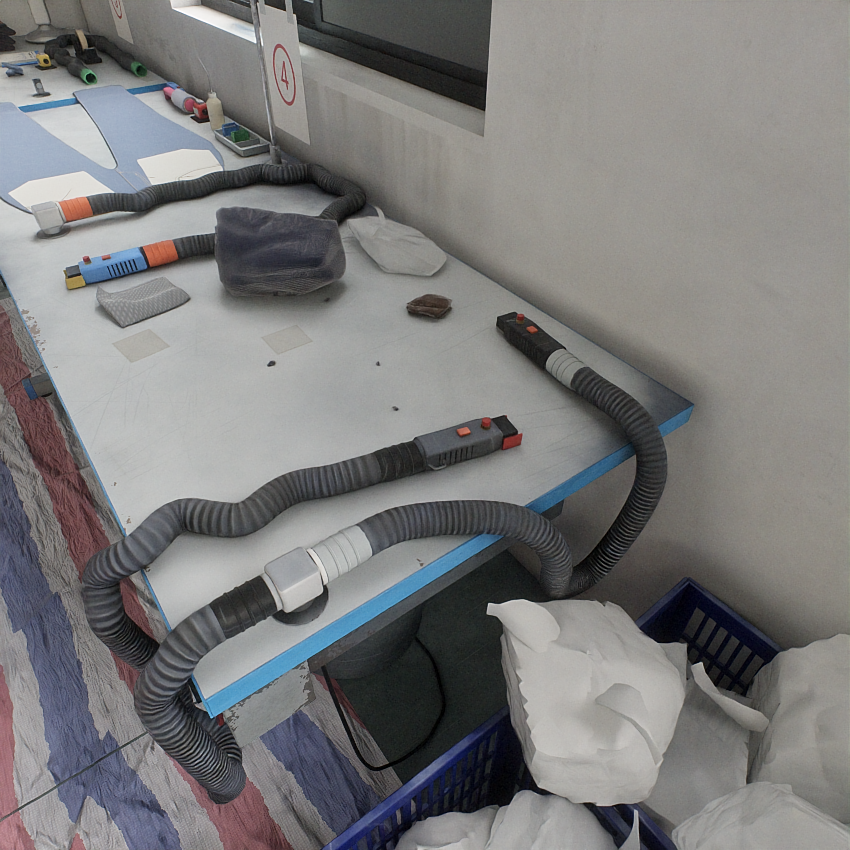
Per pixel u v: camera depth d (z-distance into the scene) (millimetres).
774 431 900
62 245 1351
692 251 893
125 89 2242
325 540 699
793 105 717
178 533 753
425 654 1472
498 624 1529
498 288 1214
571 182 1022
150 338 1090
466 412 944
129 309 1127
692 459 1044
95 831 1202
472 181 1219
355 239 1369
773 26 702
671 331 977
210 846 1187
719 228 847
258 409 950
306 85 1590
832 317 773
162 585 721
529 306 1165
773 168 761
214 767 720
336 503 812
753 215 803
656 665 839
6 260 1301
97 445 893
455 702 1388
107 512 1790
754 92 745
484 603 1572
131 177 1620
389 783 1267
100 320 1133
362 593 713
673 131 846
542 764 788
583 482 871
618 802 824
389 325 1119
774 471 926
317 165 1585
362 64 1534
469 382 998
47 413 2108
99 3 2776
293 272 1117
